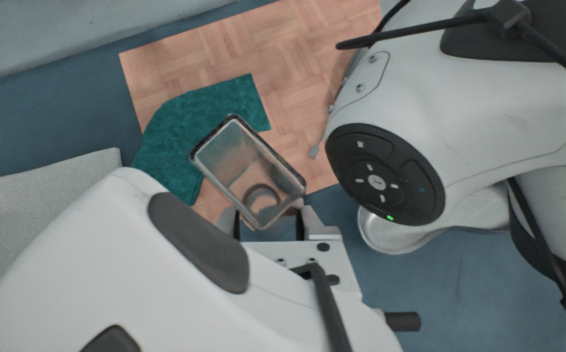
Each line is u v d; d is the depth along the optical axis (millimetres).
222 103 586
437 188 202
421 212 218
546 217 230
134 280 97
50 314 101
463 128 192
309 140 571
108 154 564
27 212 542
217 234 117
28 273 102
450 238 522
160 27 651
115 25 652
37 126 594
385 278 508
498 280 503
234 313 95
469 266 509
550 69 179
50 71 625
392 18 308
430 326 488
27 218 539
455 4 262
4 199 548
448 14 255
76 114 599
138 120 590
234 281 102
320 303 113
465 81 197
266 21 640
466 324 487
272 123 582
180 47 630
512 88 186
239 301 99
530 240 253
